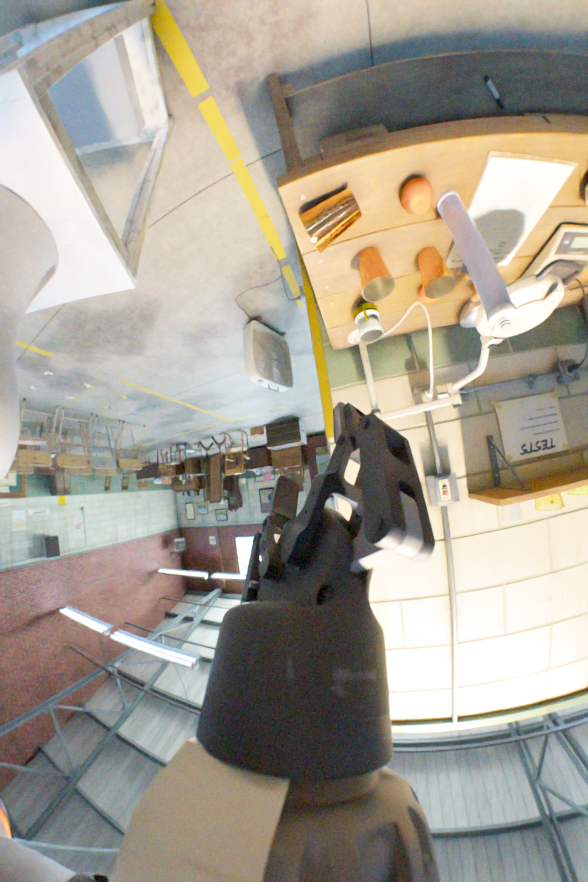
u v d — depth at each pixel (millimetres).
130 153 597
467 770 2140
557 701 508
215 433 5423
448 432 780
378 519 68
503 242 423
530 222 356
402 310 710
